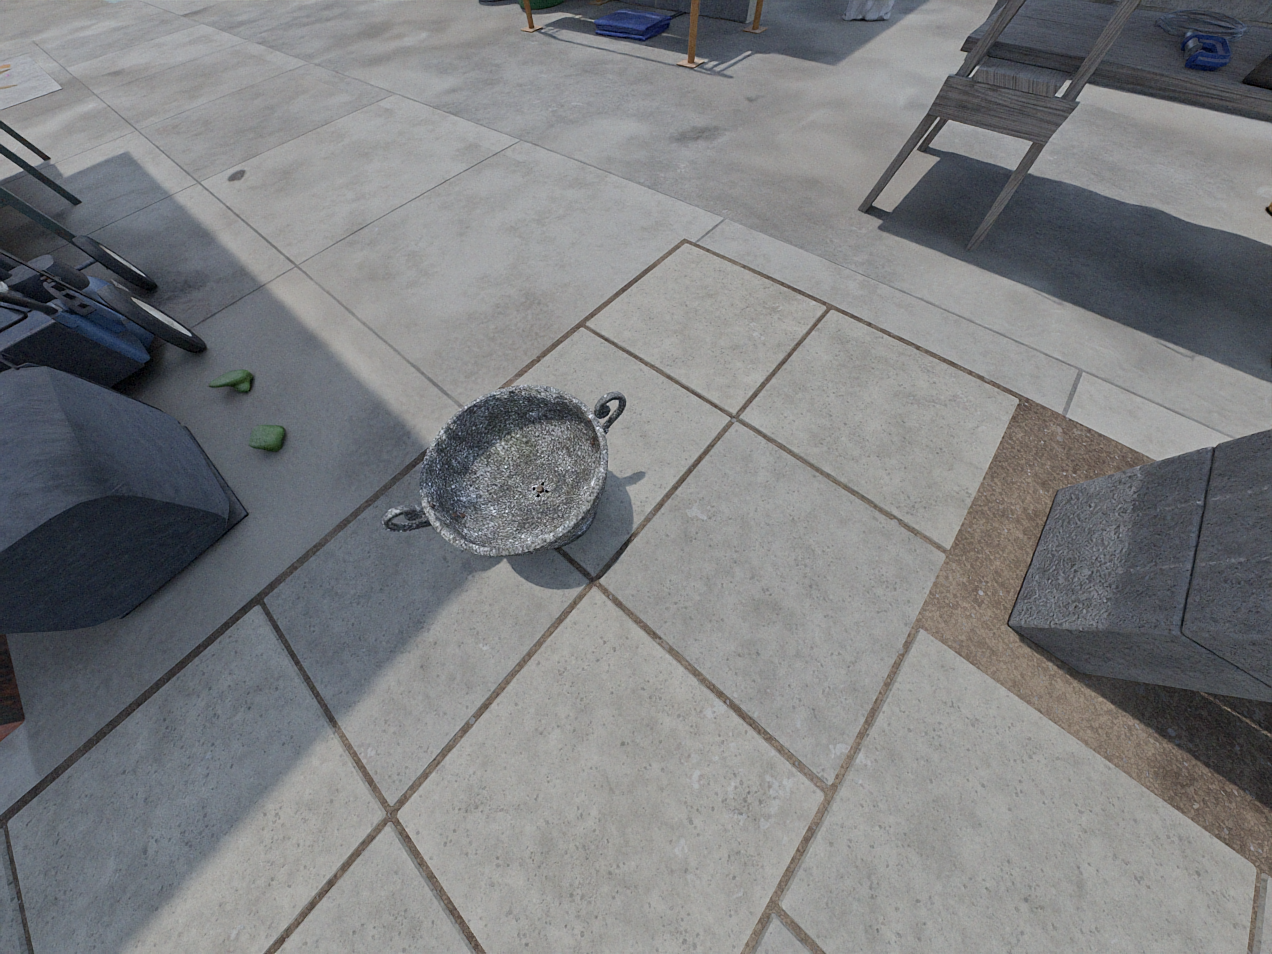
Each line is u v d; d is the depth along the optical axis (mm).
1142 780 474
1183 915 413
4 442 508
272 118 1658
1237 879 423
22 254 1248
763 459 714
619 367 835
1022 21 771
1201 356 779
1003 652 551
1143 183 1081
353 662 590
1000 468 685
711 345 851
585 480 597
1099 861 438
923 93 1416
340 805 506
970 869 443
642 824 483
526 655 587
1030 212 1036
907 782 486
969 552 620
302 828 496
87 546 528
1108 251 947
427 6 2401
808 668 554
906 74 1505
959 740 502
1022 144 1210
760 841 469
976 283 912
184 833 499
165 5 3017
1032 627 528
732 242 1029
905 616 578
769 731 521
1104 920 416
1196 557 403
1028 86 700
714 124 1366
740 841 470
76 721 572
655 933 435
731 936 431
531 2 2178
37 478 483
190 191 1376
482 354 883
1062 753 488
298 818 501
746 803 487
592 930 439
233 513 719
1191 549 412
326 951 440
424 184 1277
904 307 885
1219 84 605
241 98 1812
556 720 542
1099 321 838
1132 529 488
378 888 465
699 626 589
